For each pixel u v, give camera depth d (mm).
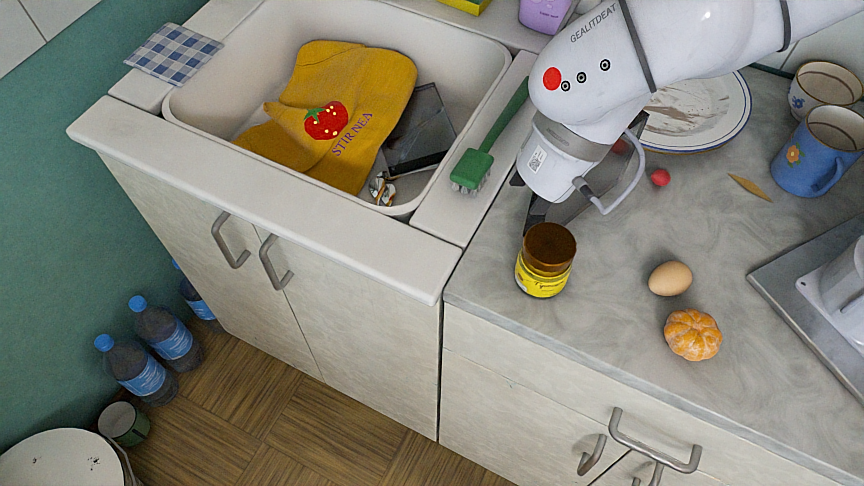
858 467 613
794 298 703
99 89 1077
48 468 1147
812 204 789
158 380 1412
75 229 1153
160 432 1467
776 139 849
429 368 973
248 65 1023
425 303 725
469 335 789
